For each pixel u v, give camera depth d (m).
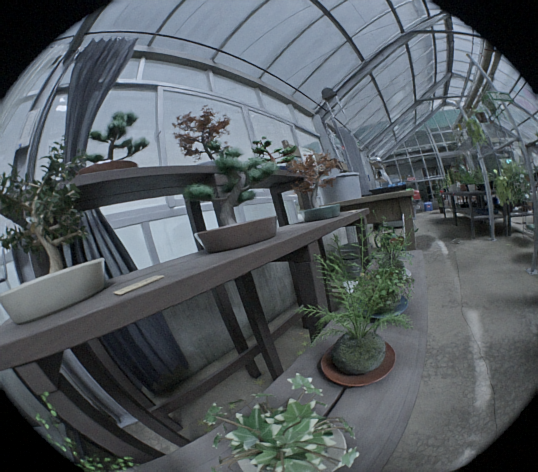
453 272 1.145
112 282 0.234
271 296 1.326
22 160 0.212
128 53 0.355
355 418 0.143
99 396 0.366
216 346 0.951
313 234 0.385
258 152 0.795
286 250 0.314
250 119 1.317
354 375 0.223
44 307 0.090
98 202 0.370
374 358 0.205
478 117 0.703
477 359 0.345
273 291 1.346
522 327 0.246
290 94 1.805
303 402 0.198
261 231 0.336
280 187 0.946
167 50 0.626
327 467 0.069
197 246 0.657
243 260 0.246
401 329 0.295
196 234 0.317
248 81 1.297
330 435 0.095
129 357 0.463
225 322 0.705
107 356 0.339
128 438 0.082
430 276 1.255
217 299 0.681
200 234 0.307
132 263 0.546
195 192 0.319
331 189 1.038
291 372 0.272
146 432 0.342
